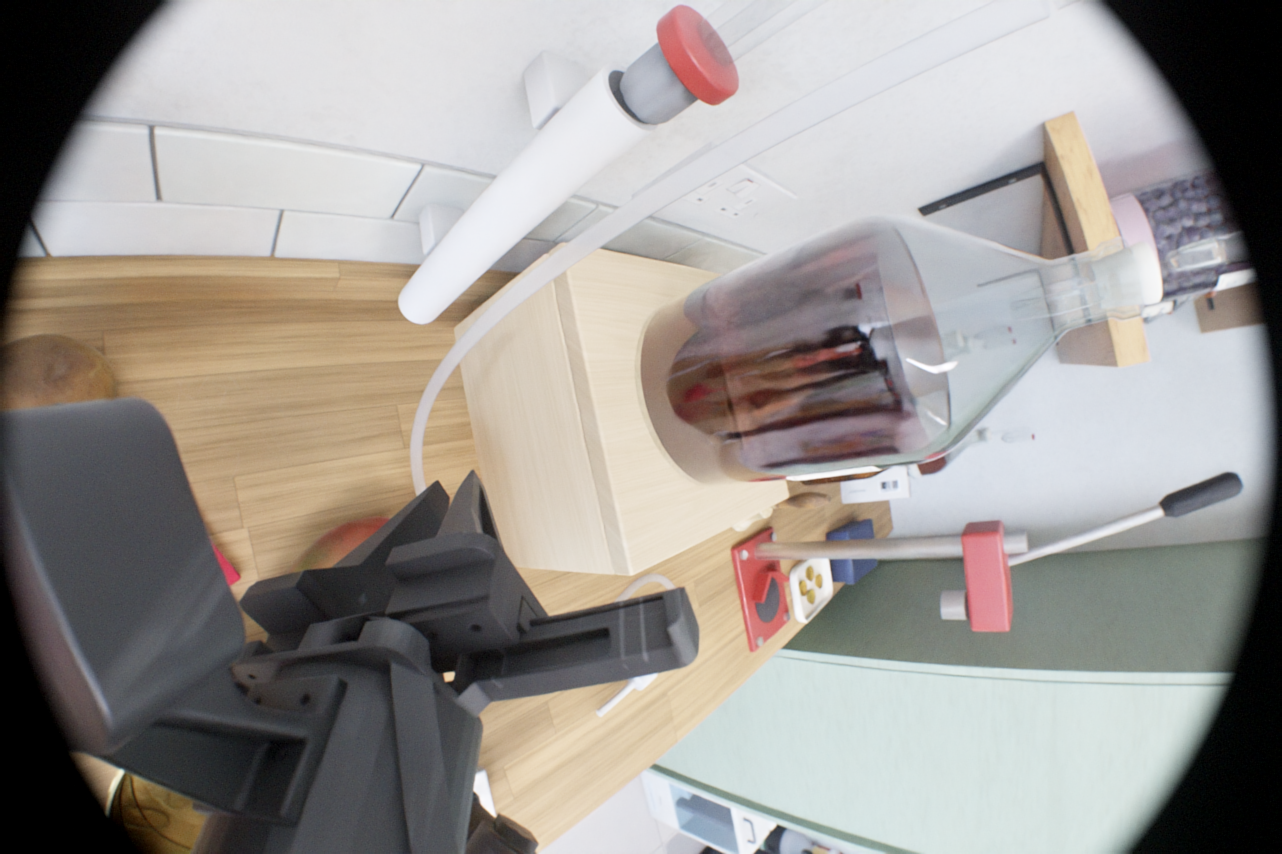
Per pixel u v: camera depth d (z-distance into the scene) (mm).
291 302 365
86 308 252
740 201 414
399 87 208
